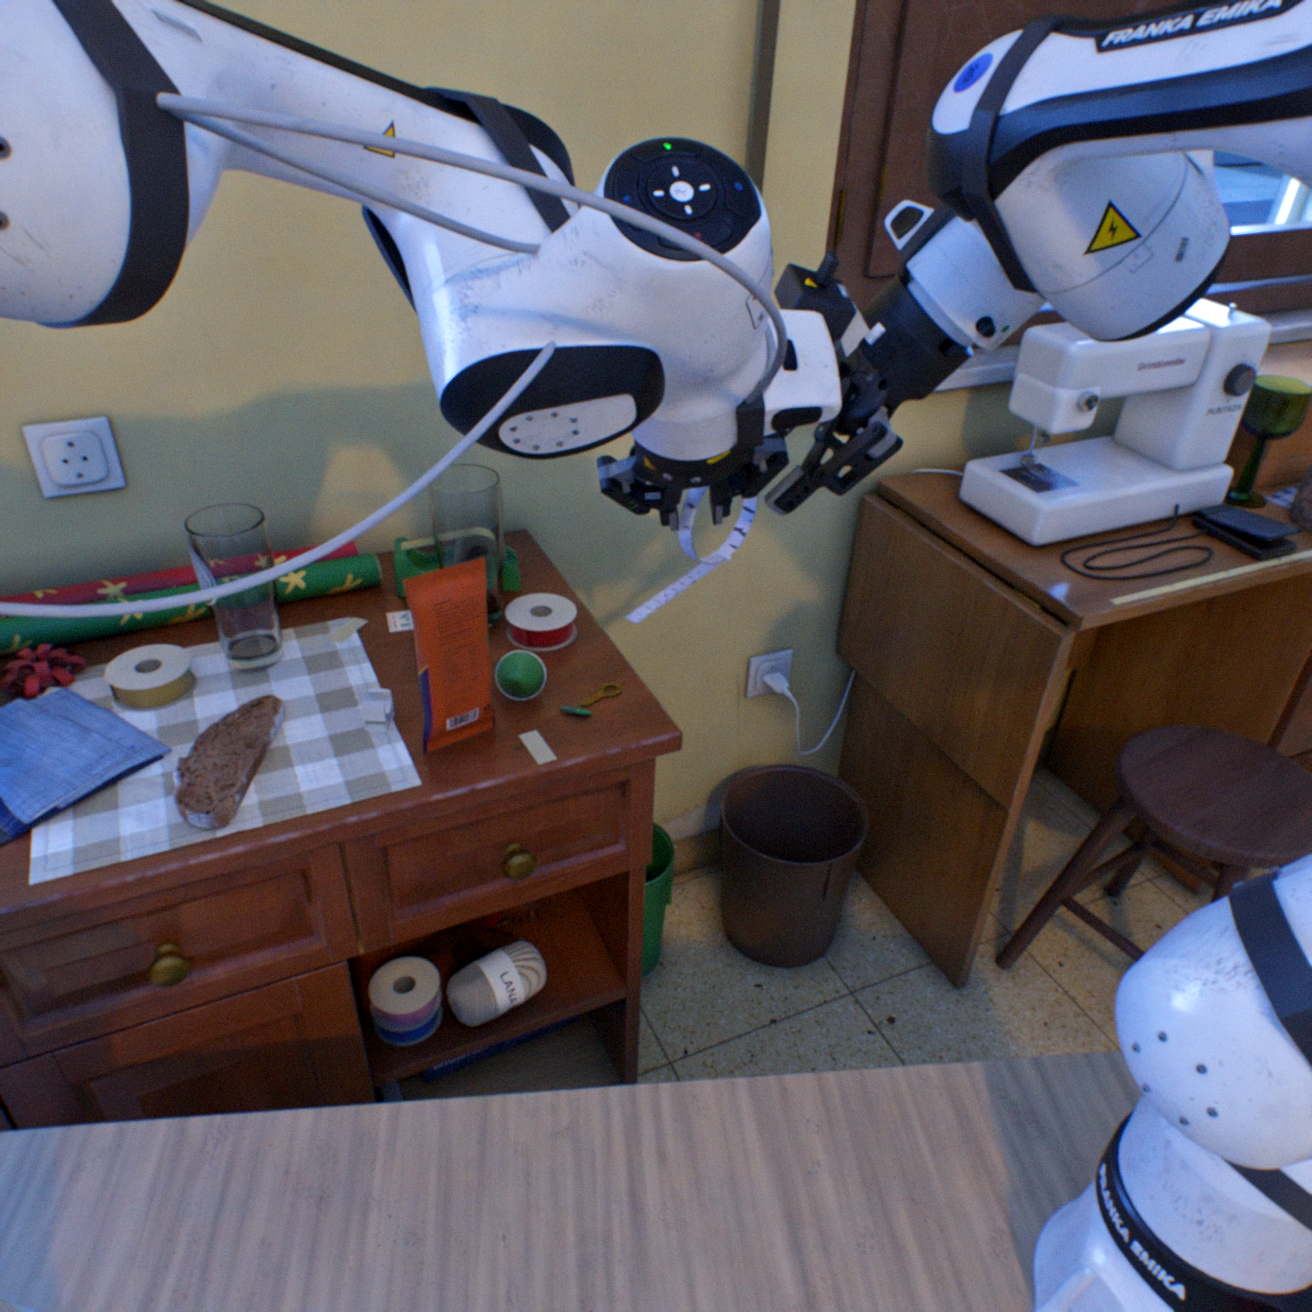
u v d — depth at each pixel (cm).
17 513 113.7
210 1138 76.0
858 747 186.9
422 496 132.9
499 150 51.4
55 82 31.8
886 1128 78.9
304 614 119.9
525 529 139.7
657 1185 74.5
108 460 114.0
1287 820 147.2
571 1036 147.9
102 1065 97.5
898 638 162.1
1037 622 133.9
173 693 104.6
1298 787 153.1
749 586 164.9
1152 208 53.8
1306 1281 56.7
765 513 158.3
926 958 181.1
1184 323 141.3
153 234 35.3
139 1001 95.4
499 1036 123.5
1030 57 50.8
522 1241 70.9
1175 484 148.7
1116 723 204.3
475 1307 67.4
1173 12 45.6
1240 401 147.6
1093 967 181.0
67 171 32.4
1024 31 51.5
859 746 186.6
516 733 103.3
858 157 139.3
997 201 54.0
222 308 111.6
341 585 122.4
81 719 100.6
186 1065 102.6
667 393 54.9
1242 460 164.9
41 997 90.9
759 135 123.5
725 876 175.6
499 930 133.7
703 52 118.6
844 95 133.7
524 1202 73.1
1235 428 150.5
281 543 128.3
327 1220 71.5
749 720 181.7
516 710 106.4
